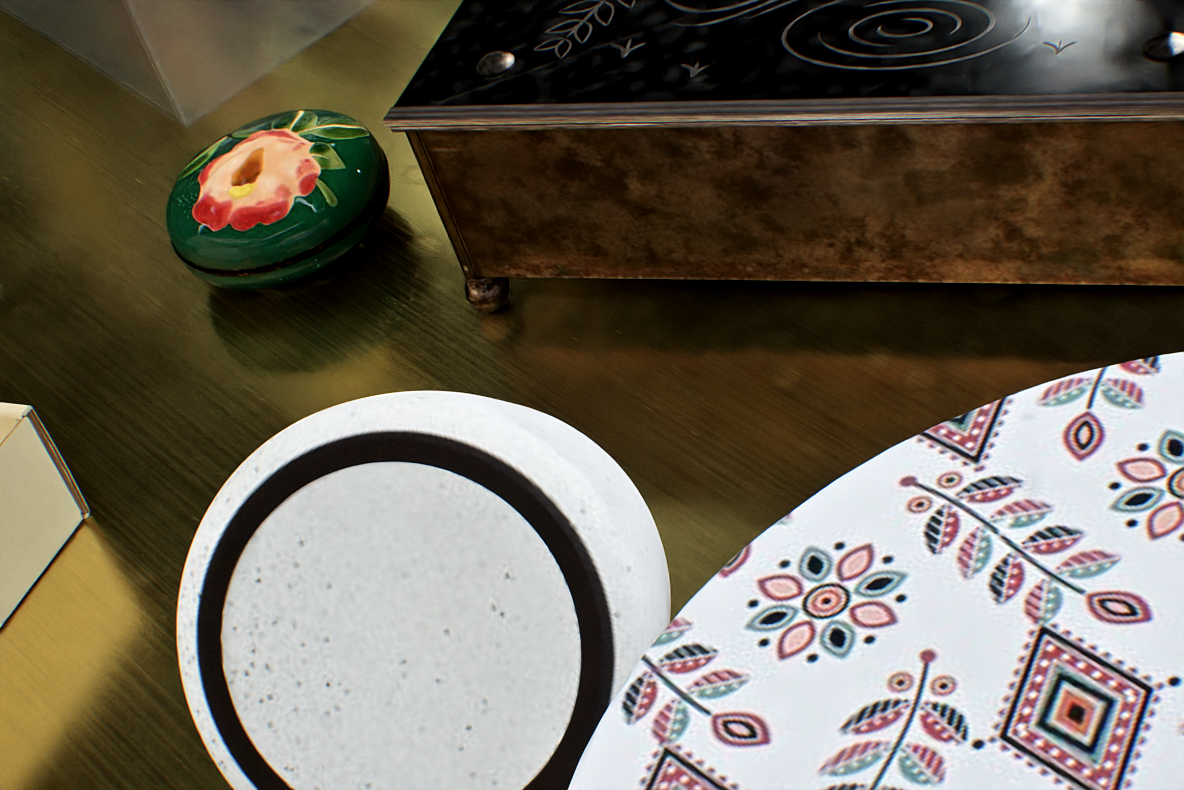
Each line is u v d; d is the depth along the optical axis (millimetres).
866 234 797
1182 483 543
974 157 763
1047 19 768
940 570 545
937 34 778
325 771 658
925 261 796
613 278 847
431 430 643
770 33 804
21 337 946
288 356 893
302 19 1051
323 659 655
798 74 784
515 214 843
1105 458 554
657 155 805
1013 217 773
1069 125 744
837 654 536
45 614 831
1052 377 778
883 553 553
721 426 805
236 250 898
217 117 1016
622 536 644
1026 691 515
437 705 650
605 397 830
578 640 641
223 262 902
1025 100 742
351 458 646
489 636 645
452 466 641
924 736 514
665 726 535
